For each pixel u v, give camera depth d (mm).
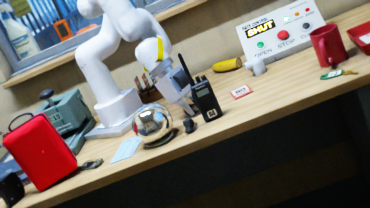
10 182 1549
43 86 2080
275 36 1775
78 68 2050
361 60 1424
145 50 1548
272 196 2191
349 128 1954
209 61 2017
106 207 2199
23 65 2155
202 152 2098
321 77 1424
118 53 2023
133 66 2037
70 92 1928
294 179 2162
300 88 1427
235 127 1390
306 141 2063
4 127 2145
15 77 2073
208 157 2104
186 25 1976
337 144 2103
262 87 1564
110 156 1579
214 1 1943
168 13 1915
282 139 2065
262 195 2192
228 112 1494
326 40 1452
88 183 1464
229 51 2001
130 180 2153
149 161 1434
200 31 1981
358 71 1362
